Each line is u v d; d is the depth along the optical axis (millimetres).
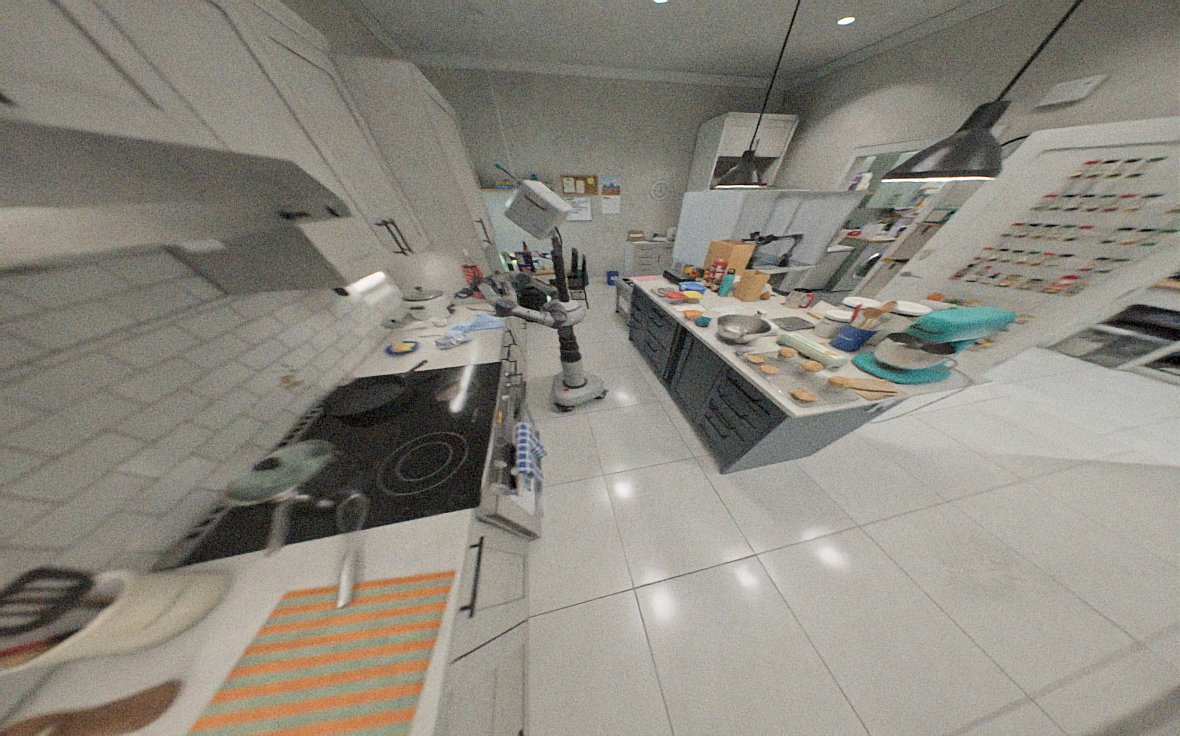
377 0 1782
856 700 844
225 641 443
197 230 353
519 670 788
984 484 1460
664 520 1313
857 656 924
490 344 1312
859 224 4102
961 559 1164
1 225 224
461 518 609
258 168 482
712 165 3232
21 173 246
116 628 386
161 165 350
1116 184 1444
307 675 411
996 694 853
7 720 378
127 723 355
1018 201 1693
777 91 3205
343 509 628
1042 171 1588
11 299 447
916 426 1822
